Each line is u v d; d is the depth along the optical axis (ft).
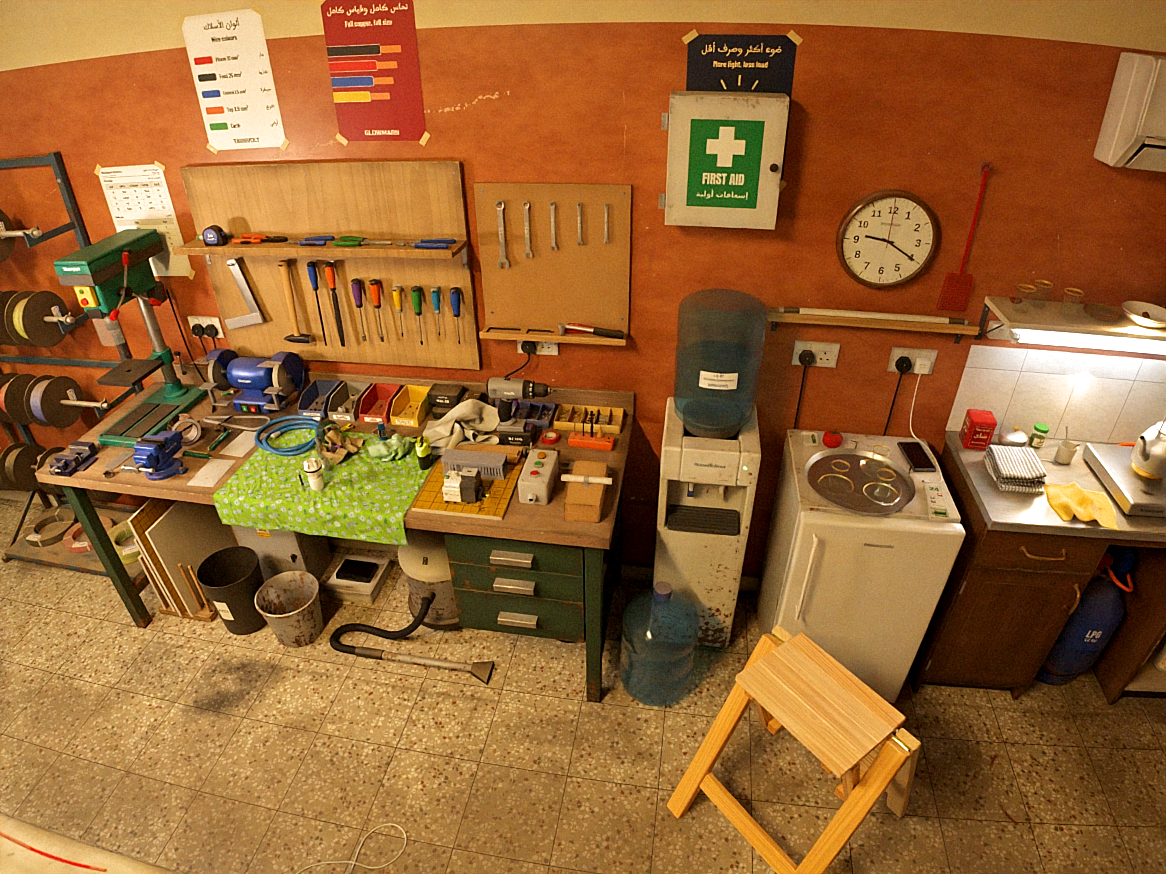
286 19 6.374
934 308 6.823
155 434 7.870
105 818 6.619
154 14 6.520
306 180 7.168
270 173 7.190
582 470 6.812
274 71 6.675
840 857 6.252
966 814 6.506
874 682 7.414
